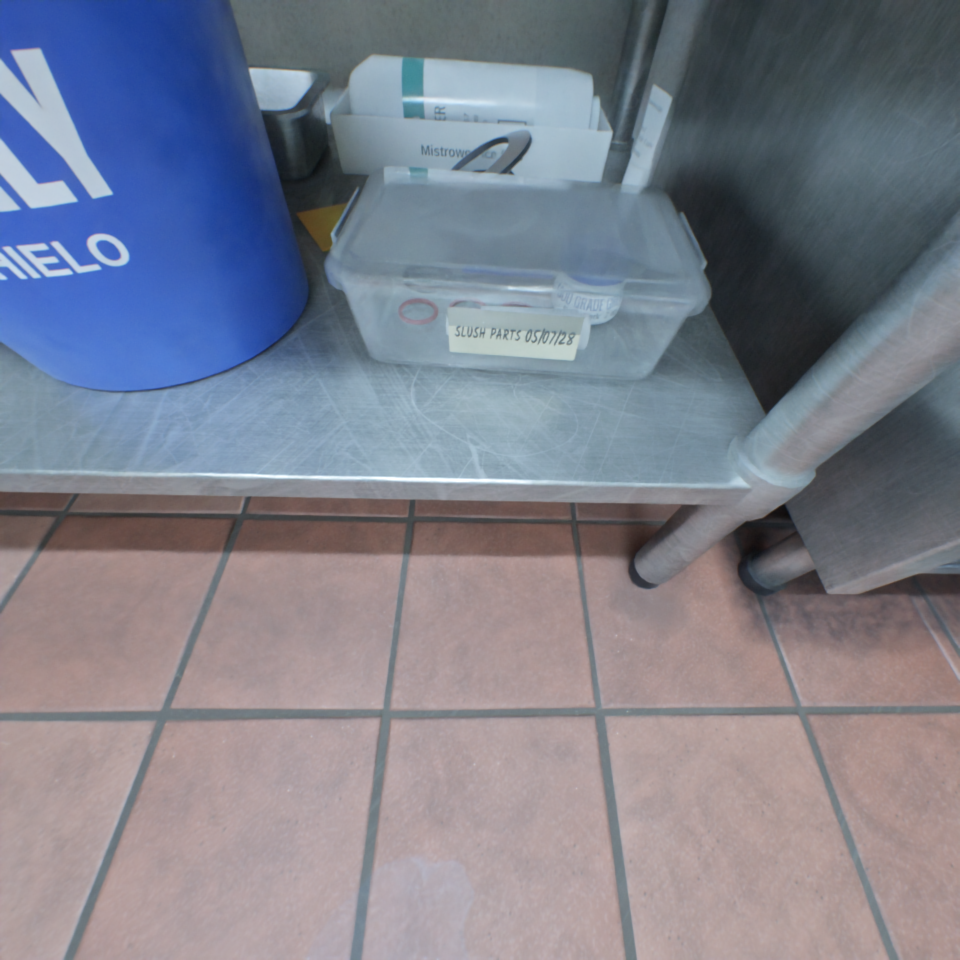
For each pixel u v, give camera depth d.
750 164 0.411
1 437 0.242
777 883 0.314
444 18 0.522
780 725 0.375
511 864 0.313
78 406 0.258
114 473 0.233
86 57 0.155
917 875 0.321
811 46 0.337
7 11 0.137
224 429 0.254
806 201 0.339
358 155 0.459
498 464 0.250
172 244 0.212
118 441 0.245
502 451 0.256
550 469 0.250
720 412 0.285
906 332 0.161
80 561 0.427
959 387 0.228
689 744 0.363
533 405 0.280
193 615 0.403
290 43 0.540
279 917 0.291
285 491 0.249
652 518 0.492
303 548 0.449
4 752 0.335
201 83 0.191
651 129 0.355
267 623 0.403
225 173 0.217
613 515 0.492
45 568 0.421
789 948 0.295
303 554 0.445
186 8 0.176
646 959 0.289
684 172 0.546
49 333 0.221
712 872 0.316
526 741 0.358
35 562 0.424
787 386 0.356
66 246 0.188
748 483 0.250
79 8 0.147
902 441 0.258
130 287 0.213
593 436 0.267
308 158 0.450
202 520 0.460
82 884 0.295
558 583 0.440
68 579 0.416
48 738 0.342
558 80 0.431
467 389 0.285
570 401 0.284
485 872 0.309
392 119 0.432
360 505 0.482
